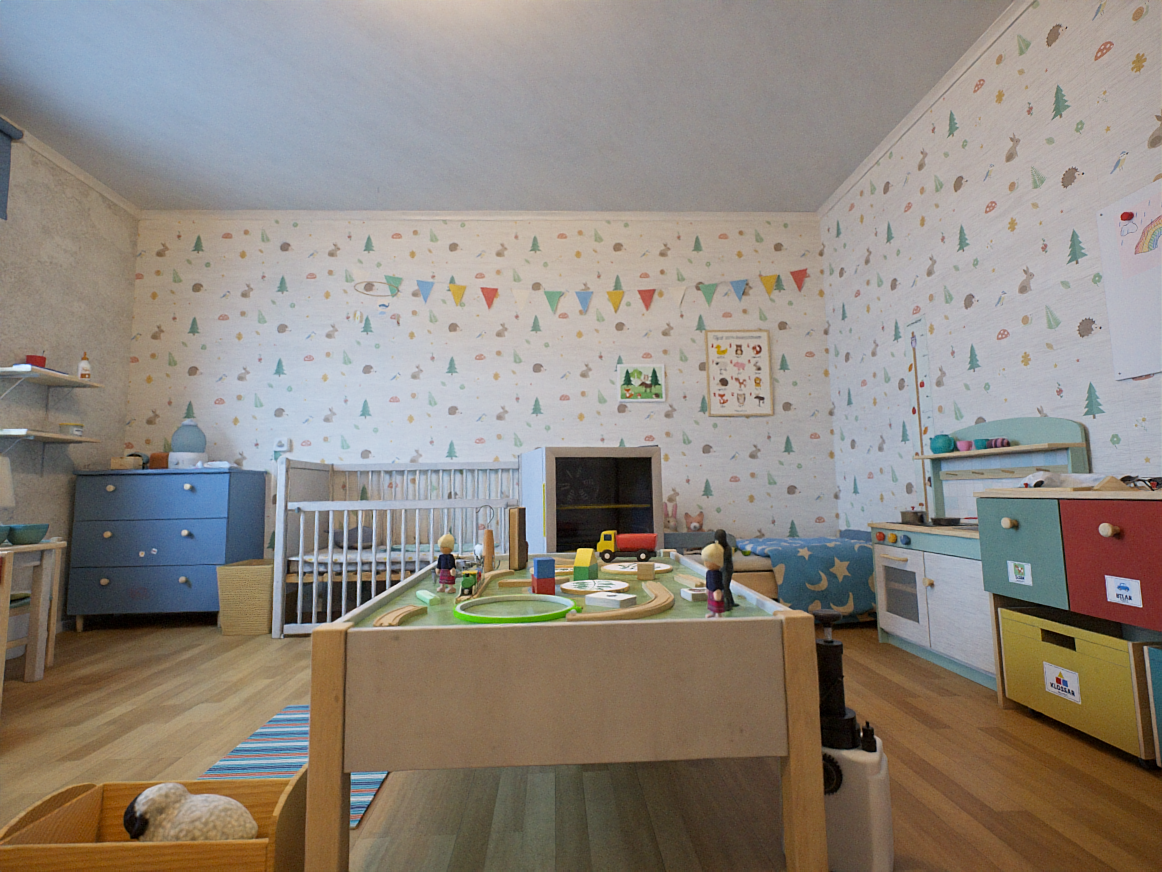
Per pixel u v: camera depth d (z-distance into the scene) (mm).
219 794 1096
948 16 2288
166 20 2239
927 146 2805
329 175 3344
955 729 1664
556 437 3707
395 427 3671
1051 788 1333
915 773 1414
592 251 3846
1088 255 1973
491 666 912
